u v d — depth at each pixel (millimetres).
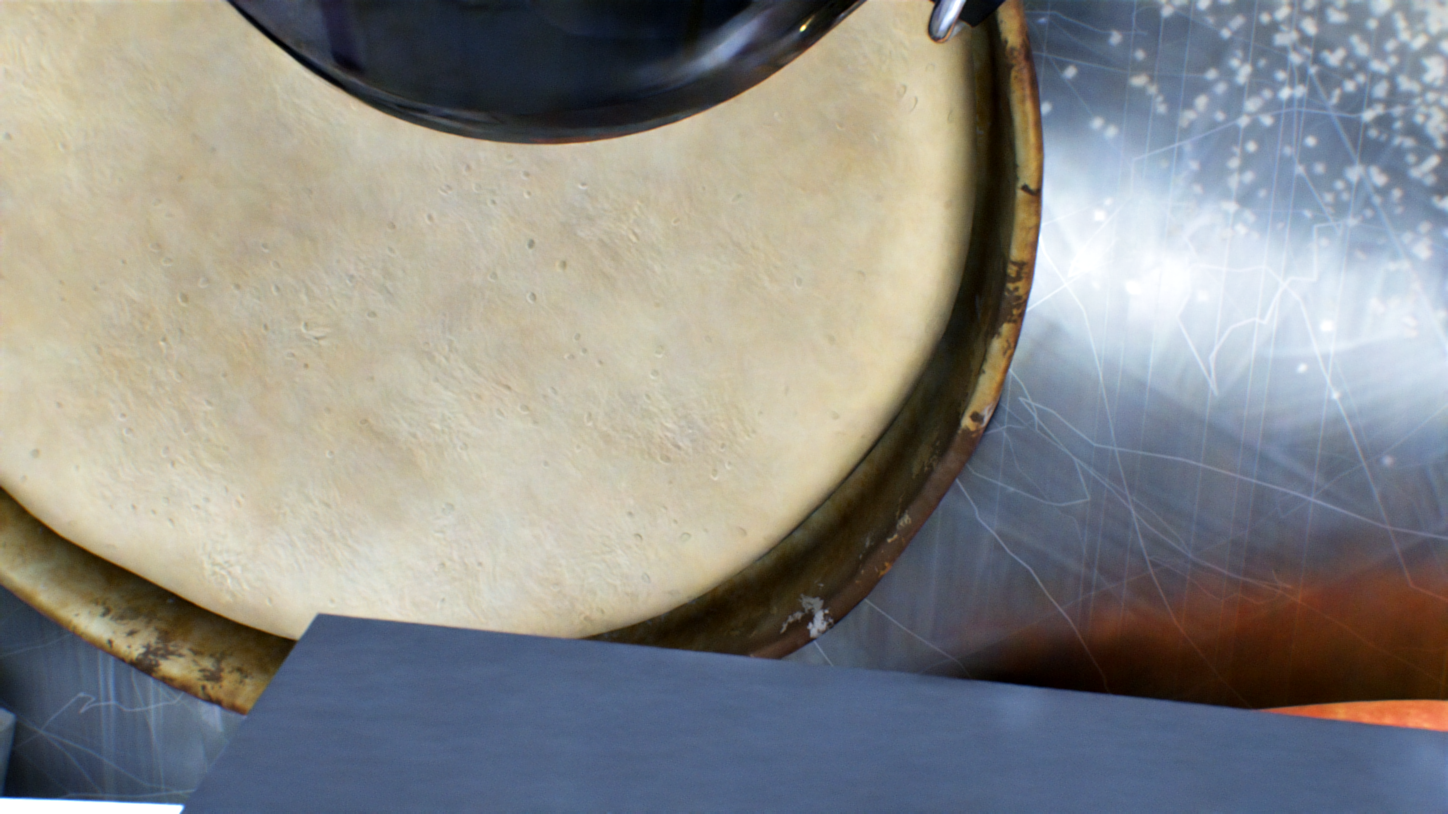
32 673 634
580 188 539
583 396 555
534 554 568
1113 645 555
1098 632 555
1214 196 519
